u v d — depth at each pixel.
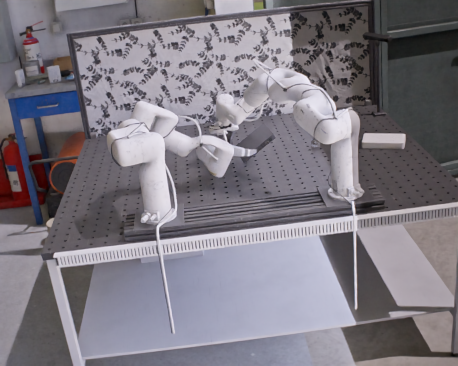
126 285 2.934
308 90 2.275
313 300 2.676
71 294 3.338
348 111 2.200
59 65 4.059
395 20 3.682
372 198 2.268
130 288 2.906
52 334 3.017
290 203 2.312
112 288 2.921
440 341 2.684
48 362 2.818
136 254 2.226
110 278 3.005
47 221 4.212
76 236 2.326
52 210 4.075
